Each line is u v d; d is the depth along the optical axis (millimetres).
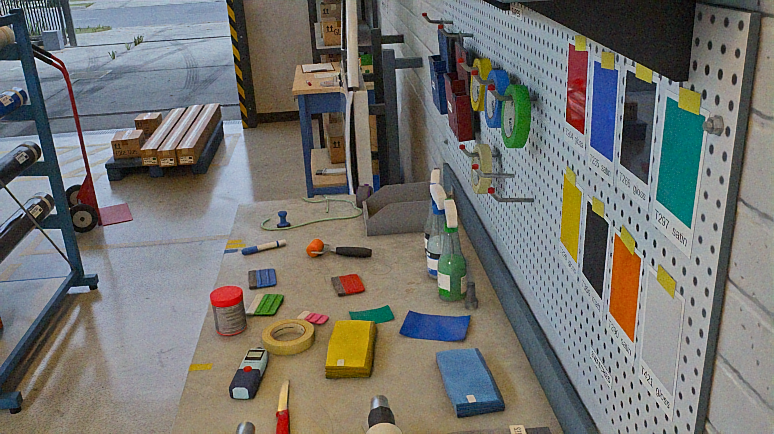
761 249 656
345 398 1406
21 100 3555
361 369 1462
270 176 5598
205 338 1645
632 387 953
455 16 2047
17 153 3521
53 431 2765
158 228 4697
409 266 1943
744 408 706
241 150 6331
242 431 1216
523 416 1325
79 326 3530
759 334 670
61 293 3592
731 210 686
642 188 870
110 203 5204
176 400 2918
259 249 2080
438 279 1749
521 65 1381
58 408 2903
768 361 659
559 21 701
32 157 3625
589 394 1182
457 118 1815
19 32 3368
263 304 1764
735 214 696
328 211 2360
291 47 6981
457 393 1357
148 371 3127
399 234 2151
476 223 1970
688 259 767
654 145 828
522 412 1336
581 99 1058
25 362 3242
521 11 1345
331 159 5010
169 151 5436
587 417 1175
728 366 731
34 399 2969
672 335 818
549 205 1271
